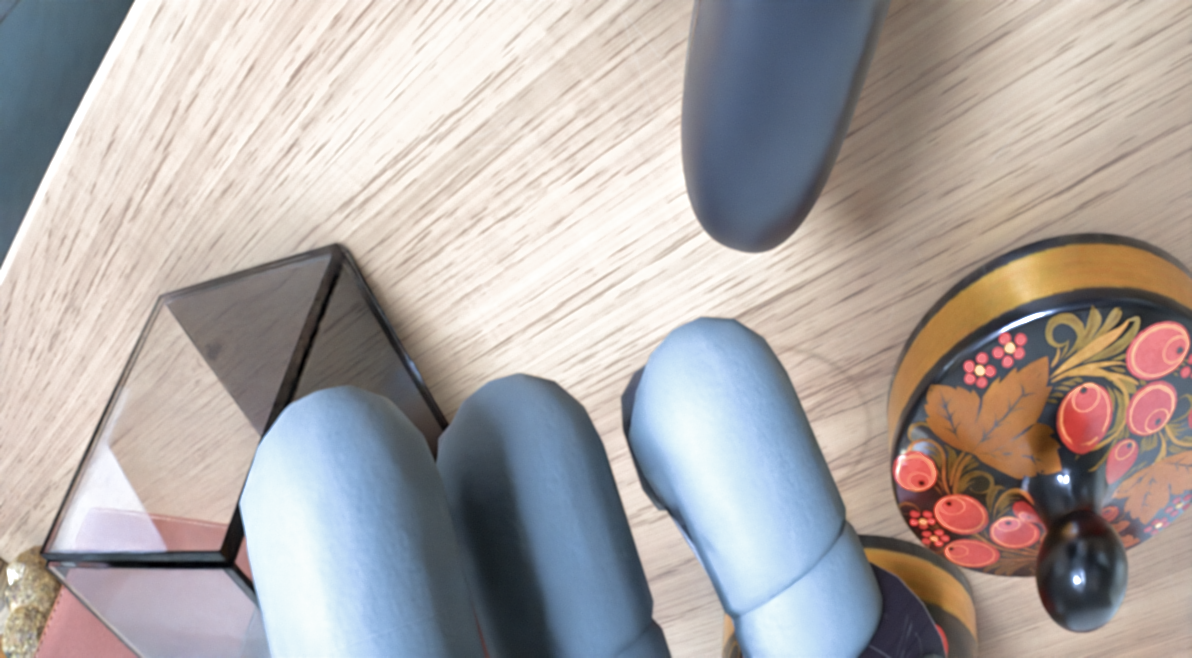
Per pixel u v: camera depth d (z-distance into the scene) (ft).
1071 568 0.552
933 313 0.631
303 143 0.654
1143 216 0.546
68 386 0.955
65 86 2.563
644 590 0.208
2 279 0.851
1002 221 0.577
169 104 0.653
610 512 0.205
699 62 0.399
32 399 0.998
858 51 0.347
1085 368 0.555
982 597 0.868
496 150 0.626
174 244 0.756
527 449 0.198
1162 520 0.646
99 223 0.759
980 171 0.557
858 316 0.658
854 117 0.553
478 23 0.563
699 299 0.679
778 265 0.643
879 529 0.822
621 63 0.563
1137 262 0.543
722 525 0.204
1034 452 0.603
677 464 0.208
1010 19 0.486
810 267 0.638
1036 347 0.559
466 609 0.170
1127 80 0.489
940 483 0.659
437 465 0.209
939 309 0.625
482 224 0.673
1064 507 0.589
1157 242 0.556
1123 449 0.584
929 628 0.211
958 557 0.724
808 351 0.692
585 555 0.196
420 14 0.566
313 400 0.168
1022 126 0.528
